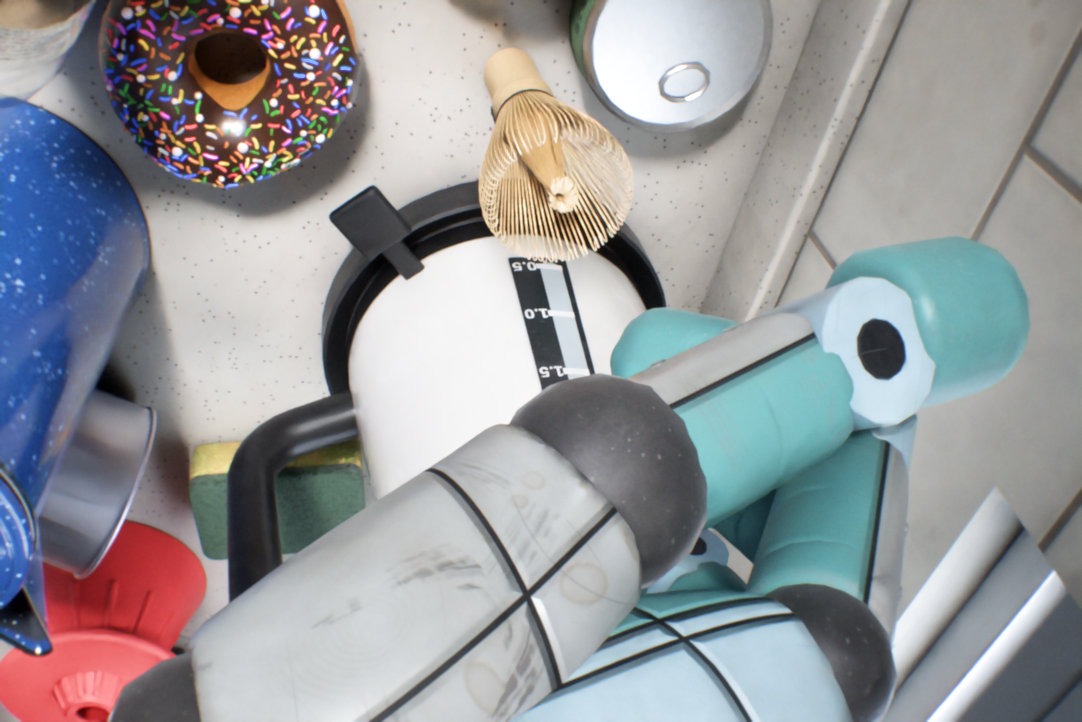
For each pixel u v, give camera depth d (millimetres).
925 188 386
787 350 125
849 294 129
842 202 442
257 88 399
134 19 352
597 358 412
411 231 440
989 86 353
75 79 405
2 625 368
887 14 404
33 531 325
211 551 556
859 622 111
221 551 558
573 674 97
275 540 417
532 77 410
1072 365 309
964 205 364
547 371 398
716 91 432
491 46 434
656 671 98
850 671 108
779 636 105
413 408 410
